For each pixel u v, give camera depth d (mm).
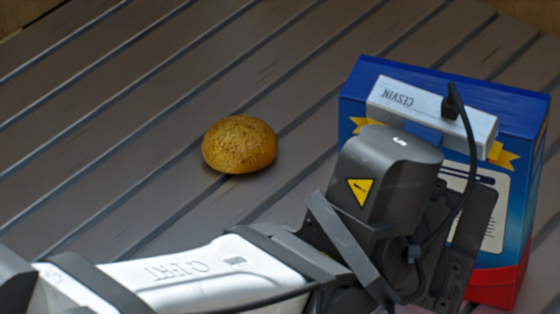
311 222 890
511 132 1111
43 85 1493
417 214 893
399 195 877
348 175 871
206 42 1542
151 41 1545
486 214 994
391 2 1588
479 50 1521
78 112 1460
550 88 1491
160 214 1348
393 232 885
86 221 1344
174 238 1324
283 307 802
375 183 860
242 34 1551
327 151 1411
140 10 1587
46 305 689
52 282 688
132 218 1345
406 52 1522
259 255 819
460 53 1518
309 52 1525
